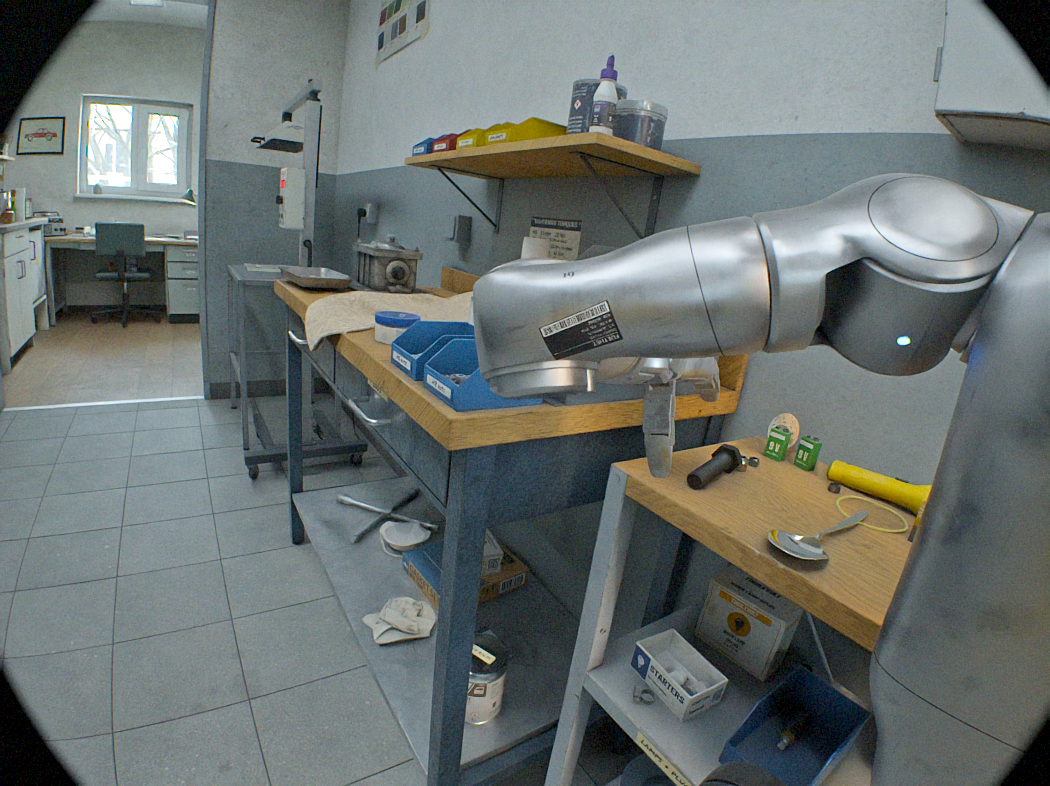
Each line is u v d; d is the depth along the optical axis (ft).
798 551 1.636
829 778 1.917
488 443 1.968
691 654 2.428
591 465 2.421
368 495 5.584
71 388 8.772
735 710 2.248
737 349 0.786
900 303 0.665
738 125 2.773
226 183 8.320
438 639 2.339
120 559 4.821
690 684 2.368
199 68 14.126
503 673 3.067
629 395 2.364
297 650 4.208
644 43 3.254
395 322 2.746
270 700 3.686
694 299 0.734
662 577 3.209
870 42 2.143
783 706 2.274
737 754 1.905
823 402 2.527
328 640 4.379
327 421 8.054
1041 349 0.522
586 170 3.506
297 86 8.416
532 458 2.192
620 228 3.583
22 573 4.259
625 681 2.359
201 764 3.070
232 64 7.738
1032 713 0.538
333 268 9.768
